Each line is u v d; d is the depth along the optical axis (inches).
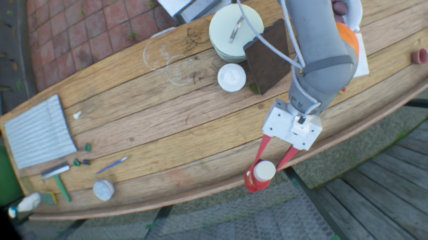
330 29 16.39
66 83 34.94
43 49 69.97
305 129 18.93
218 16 27.61
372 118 32.66
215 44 27.46
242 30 27.52
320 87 17.71
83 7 70.78
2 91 63.97
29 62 67.63
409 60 35.40
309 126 21.23
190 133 34.69
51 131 34.48
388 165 57.34
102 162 34.33
